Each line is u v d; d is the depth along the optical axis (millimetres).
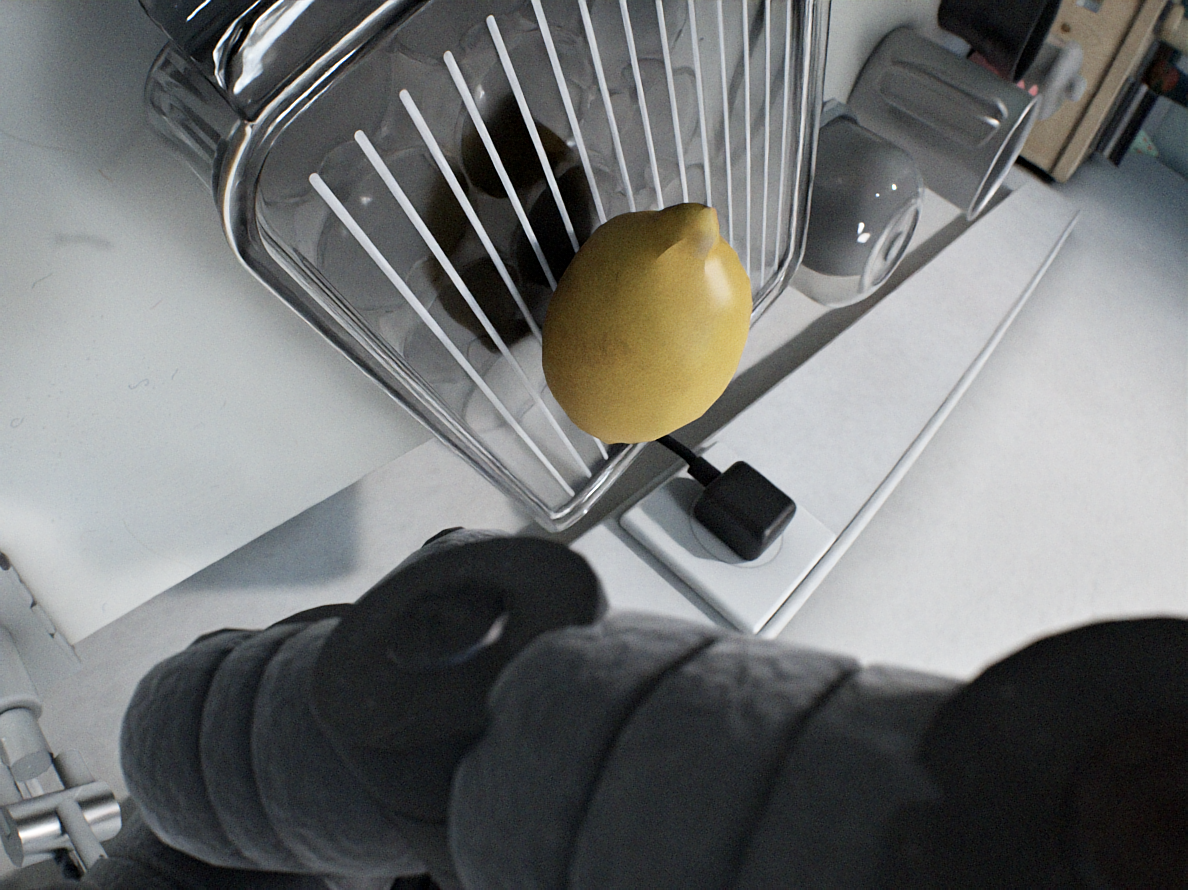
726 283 150
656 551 332
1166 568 471
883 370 487
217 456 234
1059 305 751
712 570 327
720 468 373
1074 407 599
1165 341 782
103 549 216
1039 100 405
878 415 449
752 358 529
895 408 459
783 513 327
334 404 267
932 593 407
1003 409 564
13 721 166
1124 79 970
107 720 262
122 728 51
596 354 154
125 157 147
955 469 493
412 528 367
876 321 532
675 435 455
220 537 261
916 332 536
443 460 402
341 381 262
